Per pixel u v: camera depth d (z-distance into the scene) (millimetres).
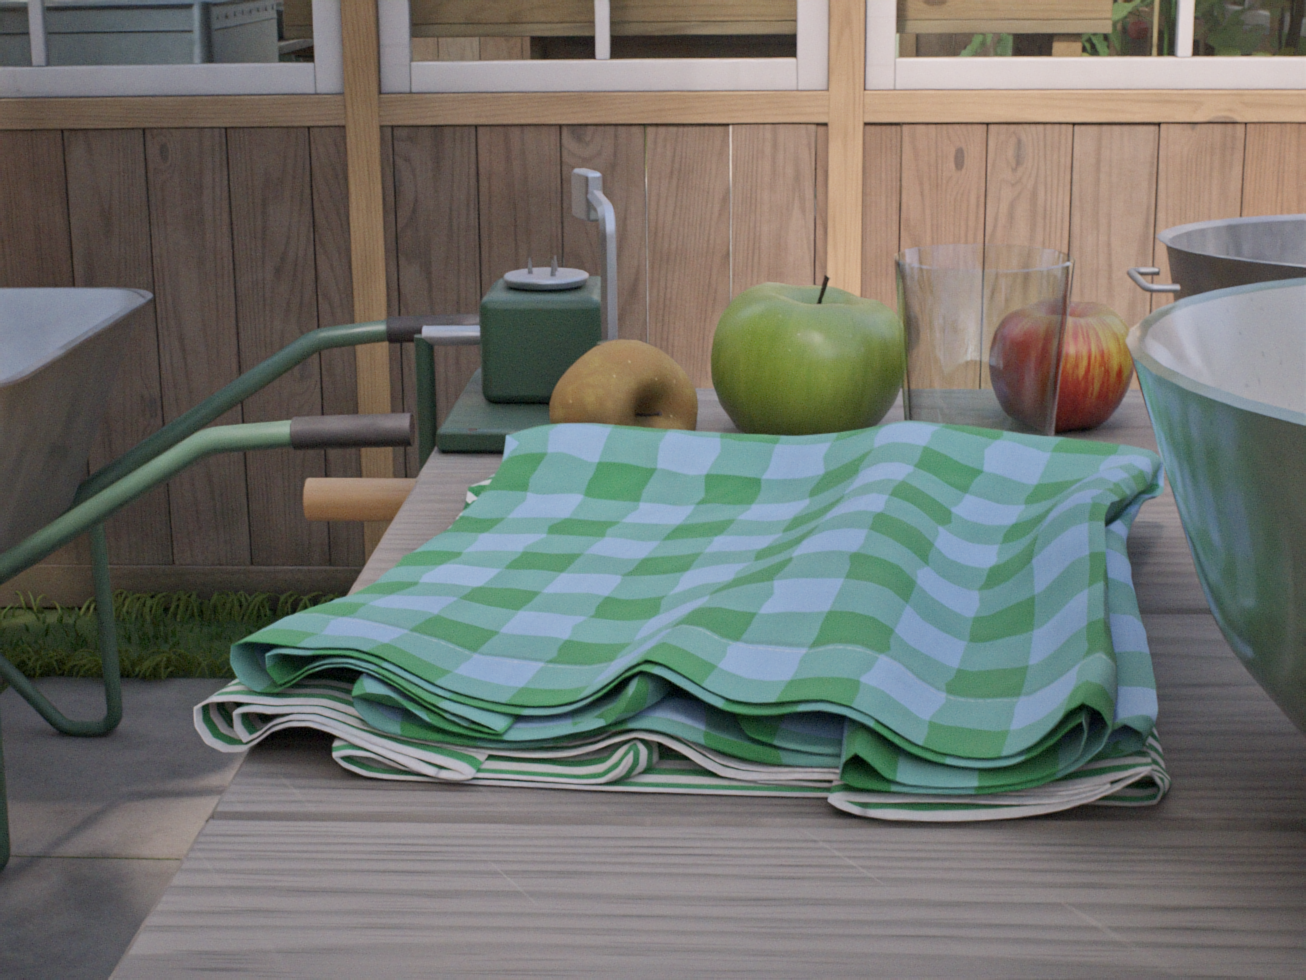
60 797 2565
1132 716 586
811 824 580
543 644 672
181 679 2967
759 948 506
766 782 598
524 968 498
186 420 2644
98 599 2689
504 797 597
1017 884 538
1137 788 592
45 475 2432
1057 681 608
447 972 496
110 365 2570
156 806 2536
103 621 2698
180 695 2905
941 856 555
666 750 624
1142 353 534
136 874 2348
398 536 855
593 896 534
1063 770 571
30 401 2260
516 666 652
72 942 2190
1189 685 678
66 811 2523
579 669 649
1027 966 496
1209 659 702
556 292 1027
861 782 581
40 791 2583
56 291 2688
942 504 772
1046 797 577
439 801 595
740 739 608
